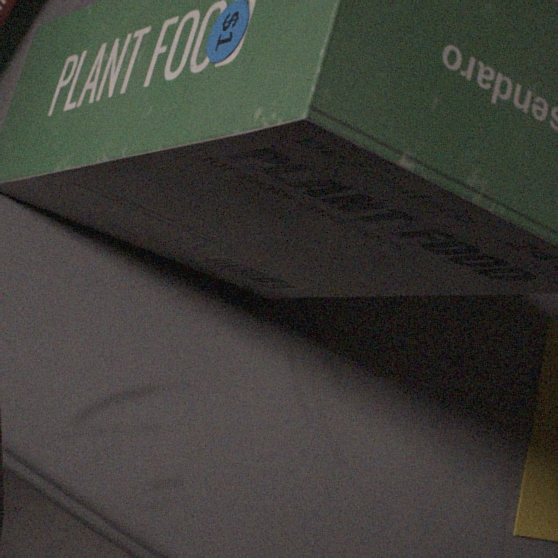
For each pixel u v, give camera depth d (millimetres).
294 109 317
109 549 1323
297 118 315
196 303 527
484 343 613
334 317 565
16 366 484
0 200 482
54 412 492
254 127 332
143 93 391
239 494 537
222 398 533
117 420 507
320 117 315
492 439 615
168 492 518
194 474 525
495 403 616
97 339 503
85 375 500
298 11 333
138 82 396
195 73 368
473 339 609
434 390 595
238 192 395
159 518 516
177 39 385
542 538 630
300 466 554
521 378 626
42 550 1282
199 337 528
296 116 316
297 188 375
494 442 616
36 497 1280
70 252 497
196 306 527
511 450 622
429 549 592
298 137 328
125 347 509
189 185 403
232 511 535
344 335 568
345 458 567
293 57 327
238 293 538
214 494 530
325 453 561
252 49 346
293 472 552
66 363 495
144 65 397
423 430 591
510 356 622
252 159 359
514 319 624
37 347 489
